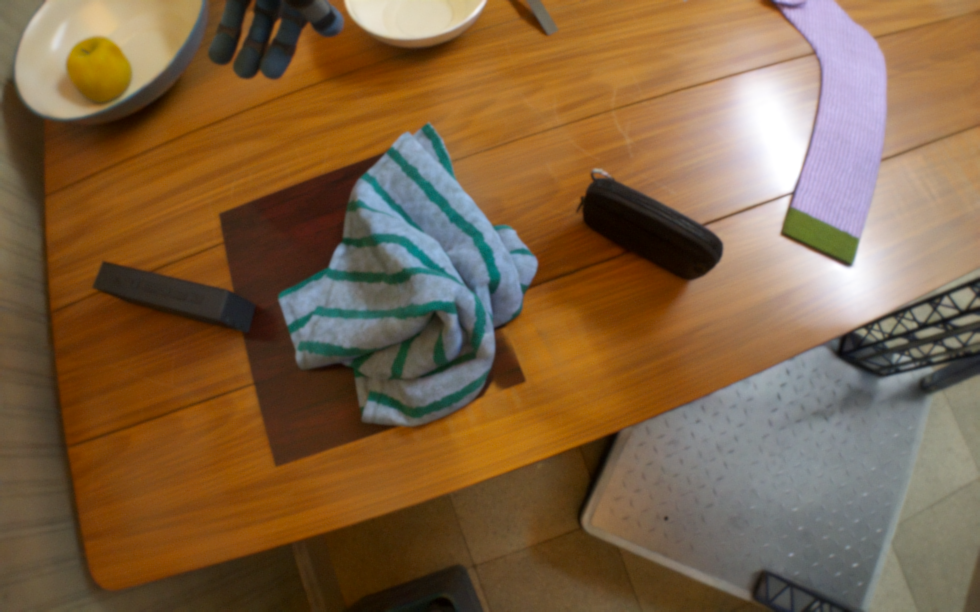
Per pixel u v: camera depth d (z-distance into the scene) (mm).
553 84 625
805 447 1029
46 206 609
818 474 1013
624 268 559
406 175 572
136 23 671
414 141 585
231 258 575
